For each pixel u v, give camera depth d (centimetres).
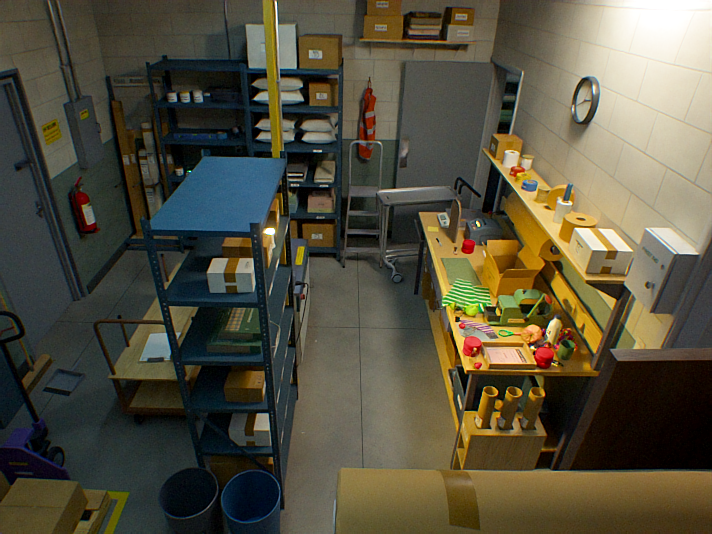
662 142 213.5
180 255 540.1
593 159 276.7
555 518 74.0
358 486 77.6
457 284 330.8
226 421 272.6
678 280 194.3
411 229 567.5
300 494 291.0
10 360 260.8
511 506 75.1
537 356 259.4
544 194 301.5
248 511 271.9
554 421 320.5
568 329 285.7
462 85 480.2
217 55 479.8
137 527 269.1
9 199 362.9
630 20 238.2
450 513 74.3
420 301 471.3
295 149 468.5
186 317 355.8
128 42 472.6
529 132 376.2
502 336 283.7
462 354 269.2
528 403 255.5
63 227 424.0
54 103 402.3
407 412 348.5
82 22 439.5
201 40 472.2
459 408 315.0
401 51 477.2
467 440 264.7
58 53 404.2
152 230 183.3
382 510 74.5
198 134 480.0
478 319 297.9
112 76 490.1
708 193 184.6
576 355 270.5
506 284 313.0
